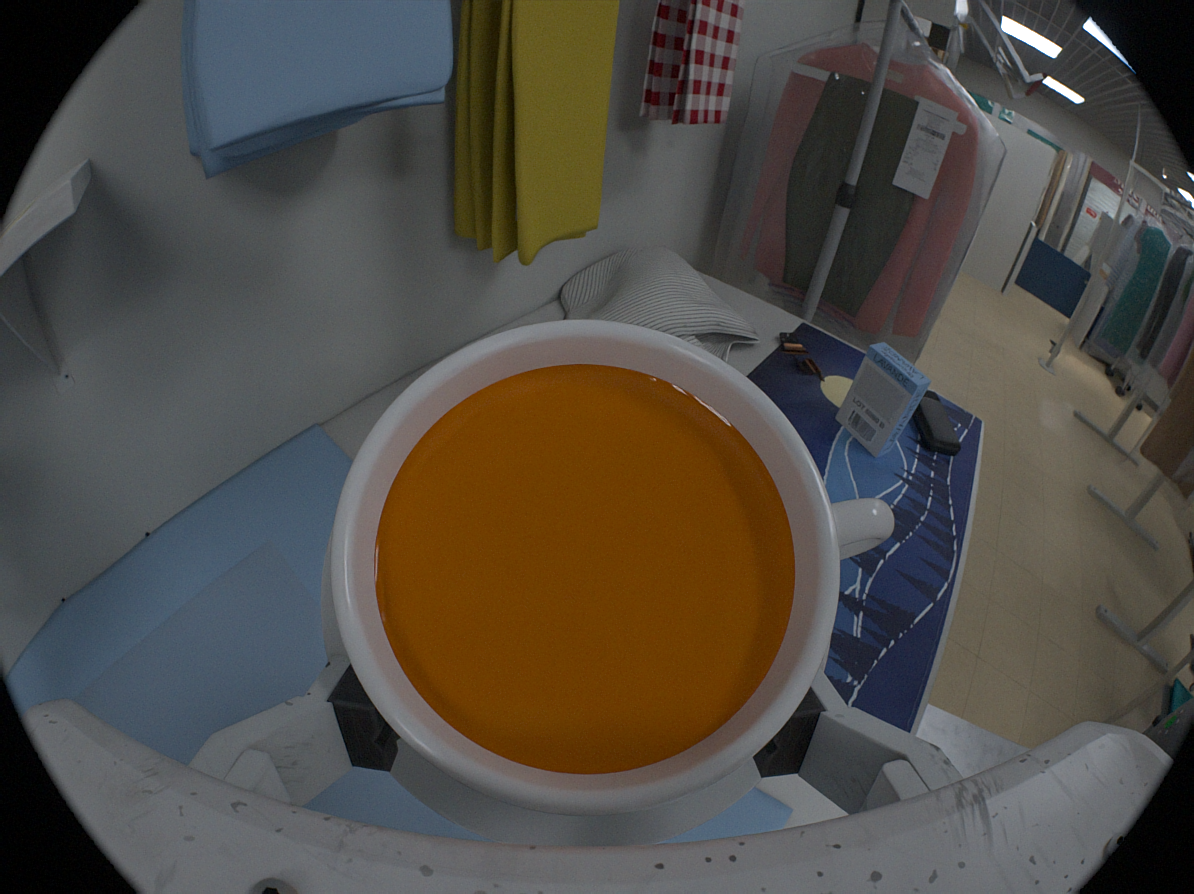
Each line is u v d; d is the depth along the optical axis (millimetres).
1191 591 1000
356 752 78
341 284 544
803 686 76
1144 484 2252
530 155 465
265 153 312
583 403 107
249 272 434
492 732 79
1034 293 4287
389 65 283
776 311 979
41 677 256
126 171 255
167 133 271
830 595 83
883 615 496
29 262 193
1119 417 2410
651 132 849
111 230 273
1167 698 618
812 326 953
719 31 603
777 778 369
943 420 735
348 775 329
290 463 560
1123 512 1941
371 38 260
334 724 75
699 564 95
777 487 102
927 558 559
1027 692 1253
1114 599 1537
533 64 402
